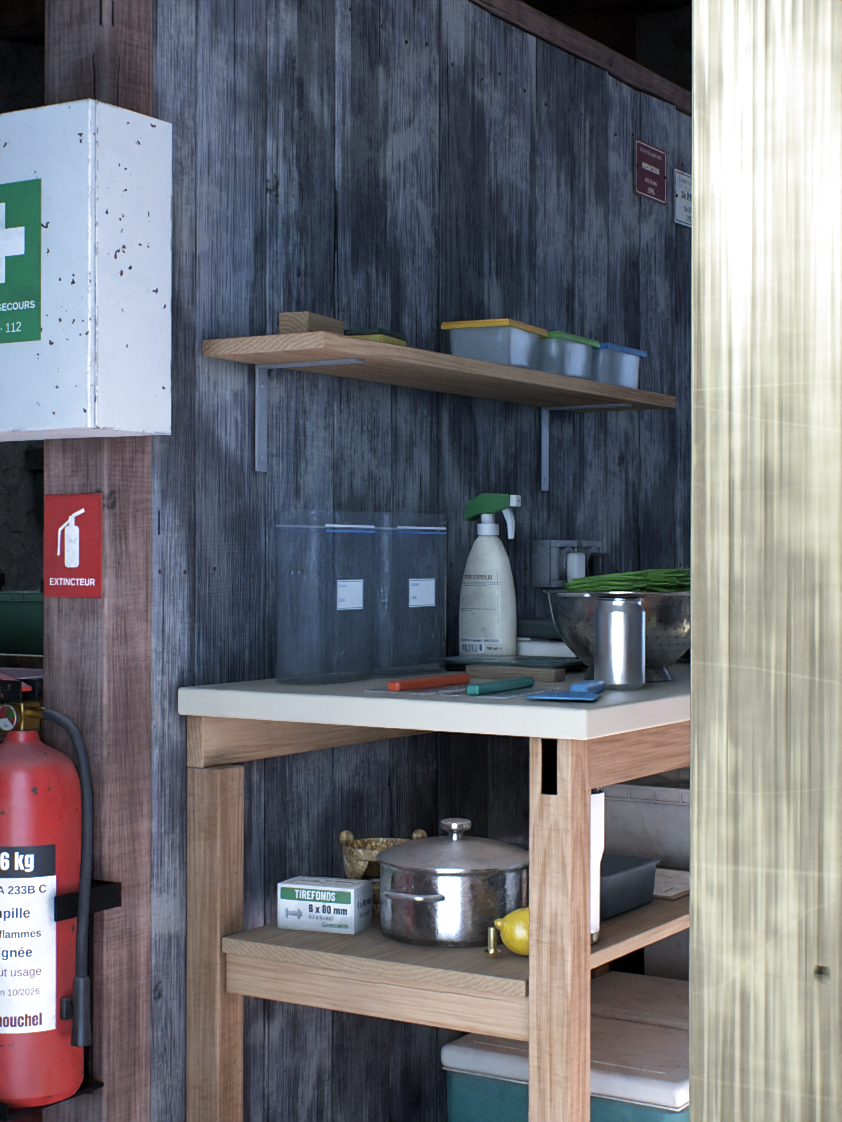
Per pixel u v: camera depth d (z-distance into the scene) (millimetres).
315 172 2647
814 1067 245
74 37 2286
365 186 2757
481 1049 2744
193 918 2390
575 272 3354
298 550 2503
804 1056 246
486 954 2251
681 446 3766
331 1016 2689
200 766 2383
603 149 3450
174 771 2380
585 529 3391
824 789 244
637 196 3582
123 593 2287
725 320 252
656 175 3646
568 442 3334
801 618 246
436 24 2934
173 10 2373
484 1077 2735
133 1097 2306
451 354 2853
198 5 2417
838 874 243
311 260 2639
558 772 2104
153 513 2342
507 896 2329
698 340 254
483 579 2902
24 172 2145
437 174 2938
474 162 3037
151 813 2341
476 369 2646
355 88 2734
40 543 7635
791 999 247
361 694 2265
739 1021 251
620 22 7668
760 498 249
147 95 2322
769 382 248
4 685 2206
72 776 2196
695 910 254
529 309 3205
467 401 3020
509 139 3142
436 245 2936
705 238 253
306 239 2628
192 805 2390
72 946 2181
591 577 2501
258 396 2521
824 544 244
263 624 2543
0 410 2165
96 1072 2267
